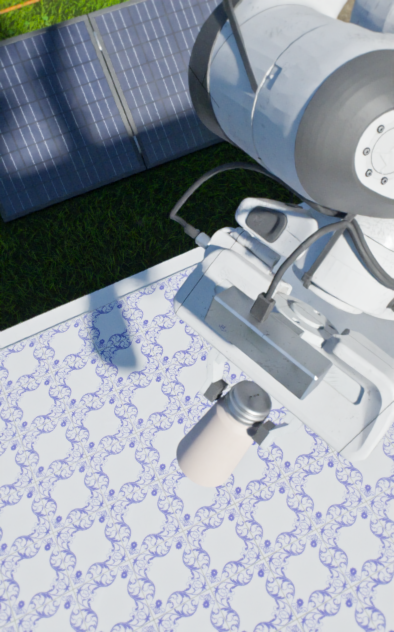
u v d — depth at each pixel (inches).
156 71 78.88
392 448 26.70
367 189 12.46
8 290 70.76
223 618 23.38
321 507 25.48
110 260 72.23
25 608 24.08
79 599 24.13
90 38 76.37
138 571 24.56
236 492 26.09
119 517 25.84
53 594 24.30
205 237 19.05
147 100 79.03
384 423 16.12
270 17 13.72
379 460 26.44
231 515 25.56
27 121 75.66
